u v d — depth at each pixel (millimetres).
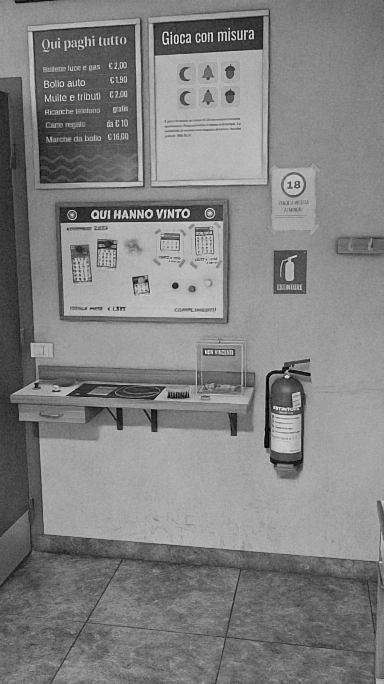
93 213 3155
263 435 3198
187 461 3294
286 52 2885
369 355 3039
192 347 3189
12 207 3177
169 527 3373
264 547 3295
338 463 3152
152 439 3309
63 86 3084
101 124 3081
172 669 2576
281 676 2531
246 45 2904
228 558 3333
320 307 3044
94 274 3205
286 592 3111
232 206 3040
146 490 3362
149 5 2959
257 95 2931
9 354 3182
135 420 3308
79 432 3377
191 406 2884
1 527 3142
